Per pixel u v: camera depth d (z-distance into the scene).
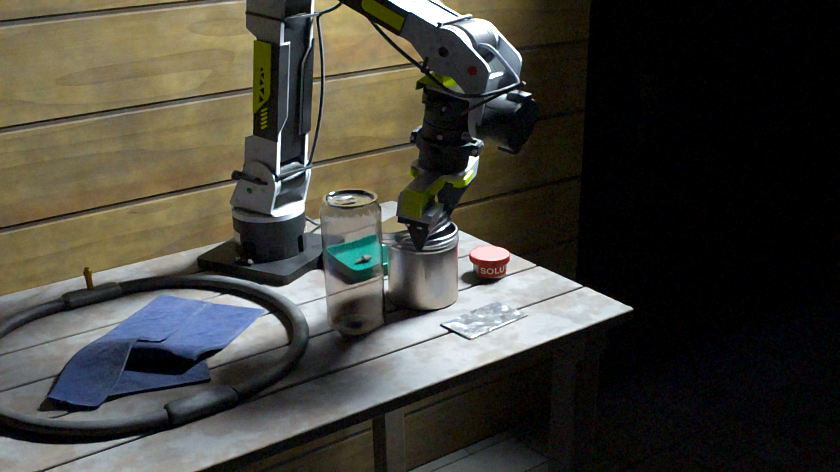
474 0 1.490
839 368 2.109
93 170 1.230
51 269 1.243
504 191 1.673
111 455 0.854
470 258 1.199
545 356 1.897
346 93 1.414
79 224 1.244
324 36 1.359
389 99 1.463
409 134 1.508
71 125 1.193
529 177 1.697
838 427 1.888
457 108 0.998
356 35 1.389
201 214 1.344
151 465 0.838
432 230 1.085
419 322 1.094
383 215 1.428
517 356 1.027
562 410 1.170
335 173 1.452
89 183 1.233
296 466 1.614
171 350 0.991
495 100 0.978
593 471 1.771
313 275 1.224
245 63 1.302
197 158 1.310
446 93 1.002
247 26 1.113
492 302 1.140
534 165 1.693
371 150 1.476
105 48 1.184
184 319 1.095
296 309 1.096
